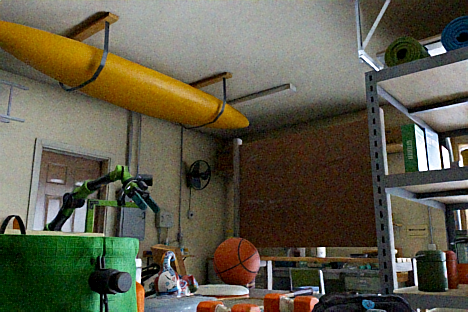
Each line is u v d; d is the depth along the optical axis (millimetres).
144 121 5693
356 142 2067
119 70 3427
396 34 3605
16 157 4314
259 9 3245
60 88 4809
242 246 2061
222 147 6892
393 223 4848
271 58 4053
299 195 2218
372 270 4339
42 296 274
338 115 5711
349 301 620
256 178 2421
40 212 4540
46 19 3388
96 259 298
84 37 3605
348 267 4593
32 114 4511
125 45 3815
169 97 3845
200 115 4289
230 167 6285
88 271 292
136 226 5213
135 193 1633
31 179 4396
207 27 3504
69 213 1898
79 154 4903
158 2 3160
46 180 4646
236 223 2435
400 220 4948
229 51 3915
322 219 2110
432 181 1234
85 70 3313
